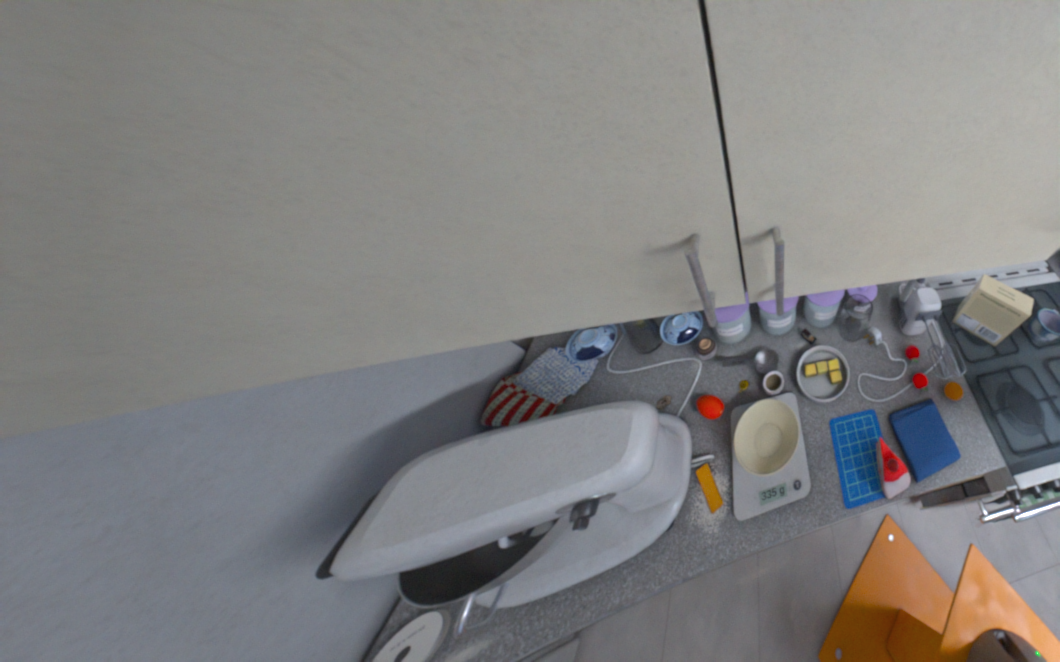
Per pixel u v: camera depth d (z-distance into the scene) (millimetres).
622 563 670
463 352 752
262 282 312
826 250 468
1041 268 1328
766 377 884
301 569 547
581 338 866
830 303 936
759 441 799
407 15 205
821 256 475
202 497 475
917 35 276
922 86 312
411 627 611
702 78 261
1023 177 452
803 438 835
